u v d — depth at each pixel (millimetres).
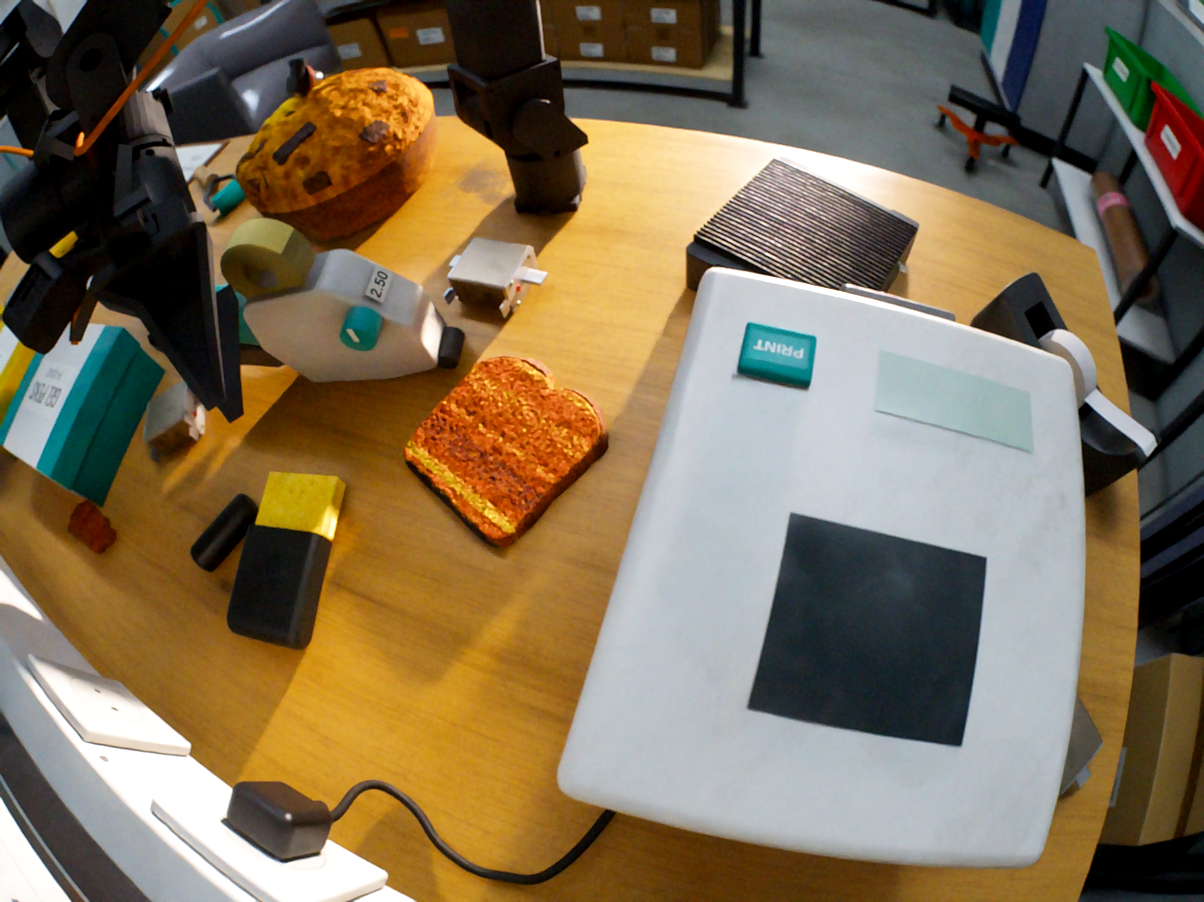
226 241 540
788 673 187
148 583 381
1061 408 212
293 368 411
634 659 196
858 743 175
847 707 180
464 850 290
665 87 2003
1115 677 272
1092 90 1312
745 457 221
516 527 353
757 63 2047
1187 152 675
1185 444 1065
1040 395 216
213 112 1446
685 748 182
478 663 334
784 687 185
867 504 207
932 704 175
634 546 213
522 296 436
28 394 401
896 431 218
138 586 381
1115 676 273
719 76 1819
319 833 208
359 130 421
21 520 433
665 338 409
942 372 225
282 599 339
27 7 129
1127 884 469
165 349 213
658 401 390
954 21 2229
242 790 194
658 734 185
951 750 168
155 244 188
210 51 1653
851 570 198
